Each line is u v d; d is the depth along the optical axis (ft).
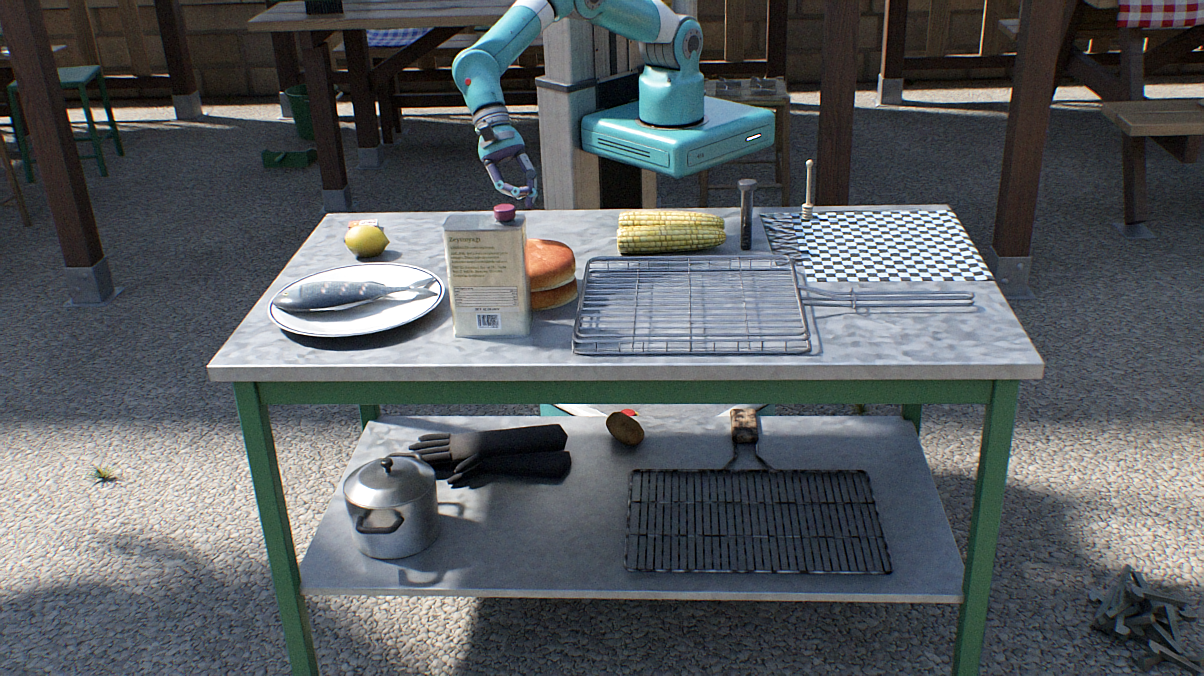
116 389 10.425
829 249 6.439
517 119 18.040
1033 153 10.785
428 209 14.440
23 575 7.990
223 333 11.403
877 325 5.559
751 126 7.468
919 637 7.059
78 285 12.100
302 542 8.205
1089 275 11.808
